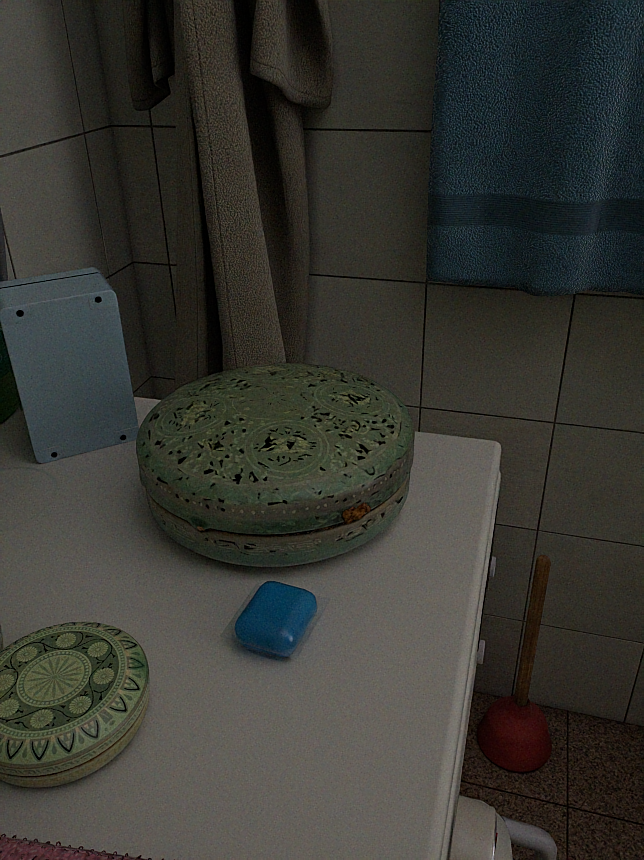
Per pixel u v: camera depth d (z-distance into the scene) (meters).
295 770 0.324
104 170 1.045
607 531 1.148
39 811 0.310
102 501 0.505
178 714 0.351
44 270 0.944
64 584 0.433
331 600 0.416
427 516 0.482
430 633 0.392
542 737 1.244
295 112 0.920
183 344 1.014
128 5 0.837
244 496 0.402
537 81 0.800
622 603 1.206
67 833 0.301
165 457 0.432
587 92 0.773
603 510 1.132
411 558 0.446
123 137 1.055
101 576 0.438
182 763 0.328
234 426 0.442
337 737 0.338
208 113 0.836
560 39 0.770
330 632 0.395
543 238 0.861
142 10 0.845
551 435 1.095
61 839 0.299
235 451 0.423
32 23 0.868
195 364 1.012
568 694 1.337
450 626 0.397
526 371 1.057
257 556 0.420
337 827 0.301
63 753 0.305
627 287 0.887
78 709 0.319
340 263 1.056
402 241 1.015
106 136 1.040
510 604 1.273
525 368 1.055
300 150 0.947
